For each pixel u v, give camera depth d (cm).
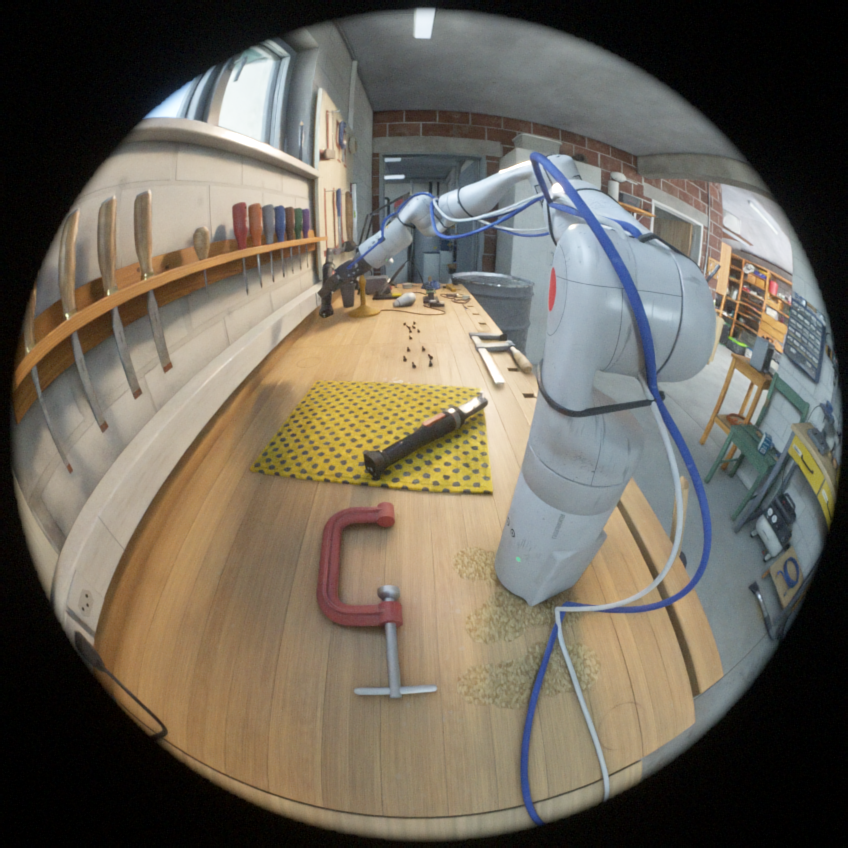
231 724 15.2
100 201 13.7
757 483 108.6
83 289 16.7
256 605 27.5
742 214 247.5
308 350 86.9
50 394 14.8
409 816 9.4
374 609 27.2
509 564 28.8
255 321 69.4
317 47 46.4
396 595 28.8
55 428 15.9
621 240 13.0
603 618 26.2
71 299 13.5
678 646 20.7
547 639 25.3
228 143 34.7
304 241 78.4
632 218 19.4
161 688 15.1
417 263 597.6
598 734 15.2
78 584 12.8
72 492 18.1
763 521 104.5
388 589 28.6
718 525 126.6
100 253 16.2
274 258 71.5
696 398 258.8
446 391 65.3
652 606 18.4
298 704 19.2
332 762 14.5
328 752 15.4
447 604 29.5
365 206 217.5
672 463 15.7
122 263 23.8
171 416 35.3
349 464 46.8
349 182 139.9
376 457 42.9
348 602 29.3
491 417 58.4
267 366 74.4
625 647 22.8
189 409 39.5
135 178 18.6
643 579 29.3
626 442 18.4
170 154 23.2
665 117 85.9
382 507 37.7
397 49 81.5
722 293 290.4
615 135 168.9
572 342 15.5
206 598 26.7
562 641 24.4
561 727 17.0
